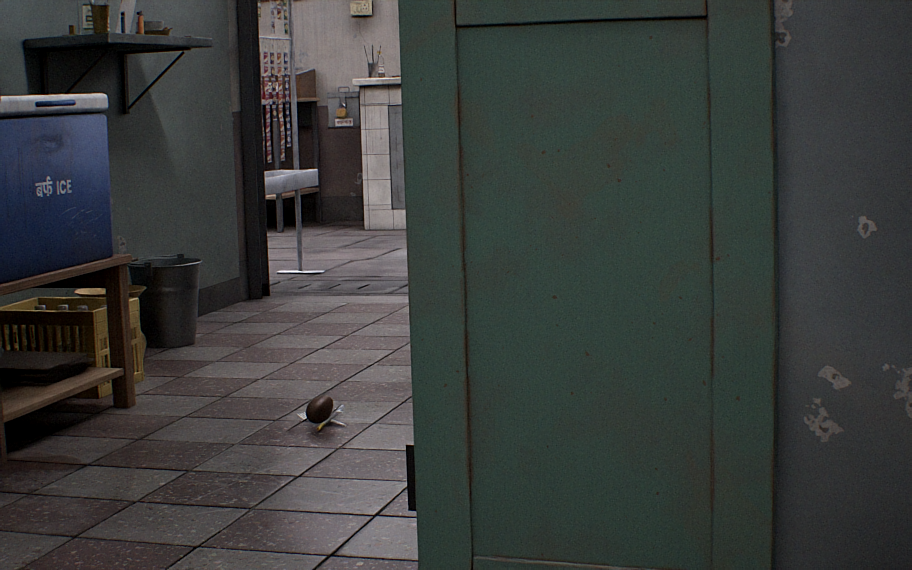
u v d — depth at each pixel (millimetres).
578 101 1733
